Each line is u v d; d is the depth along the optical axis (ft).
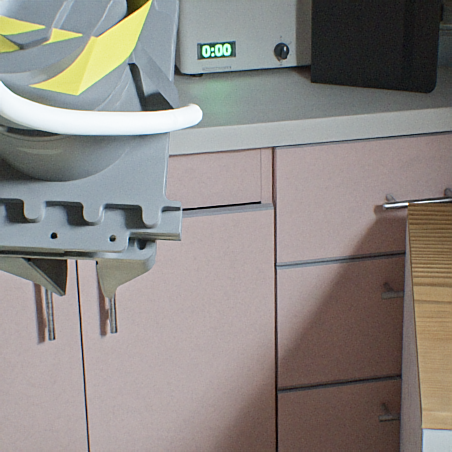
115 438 6.436
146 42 1.397
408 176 6.246
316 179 6.147
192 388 6.426
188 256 6.152
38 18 1.029
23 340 6.130
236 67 6.705
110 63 1.116
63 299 6.095
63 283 1.639
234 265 6.223
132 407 6.392
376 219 6.296
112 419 6.392
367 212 6.271
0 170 1.362
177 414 6.462
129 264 1.423
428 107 6.085
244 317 6.340
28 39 1.024
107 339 6.223
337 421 6.683
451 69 6.763
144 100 1.371
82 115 1.130
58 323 6.136
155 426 6.460
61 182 1.359
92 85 1.129
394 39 6.300
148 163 1.363
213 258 6.185
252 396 6.518
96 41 1.047
